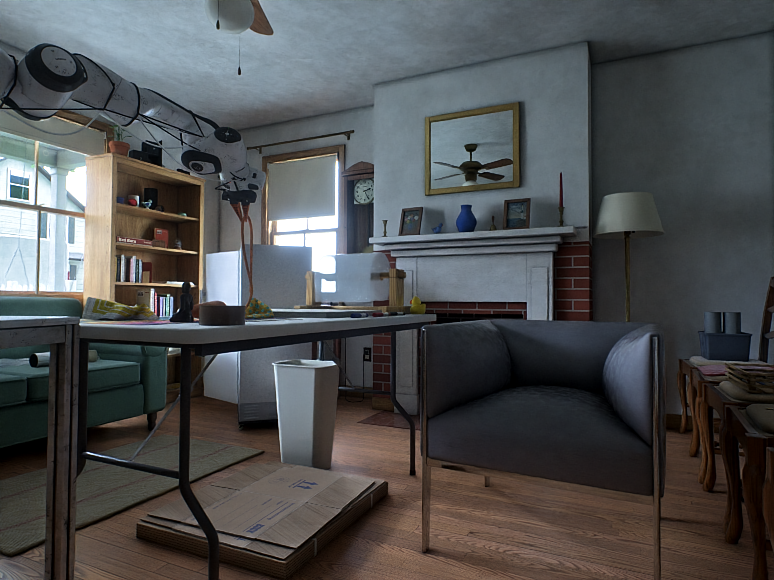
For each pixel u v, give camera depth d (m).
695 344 3.123
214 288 3.656
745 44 3.054
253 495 1.874
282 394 2.350
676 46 3.179
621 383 1.404
